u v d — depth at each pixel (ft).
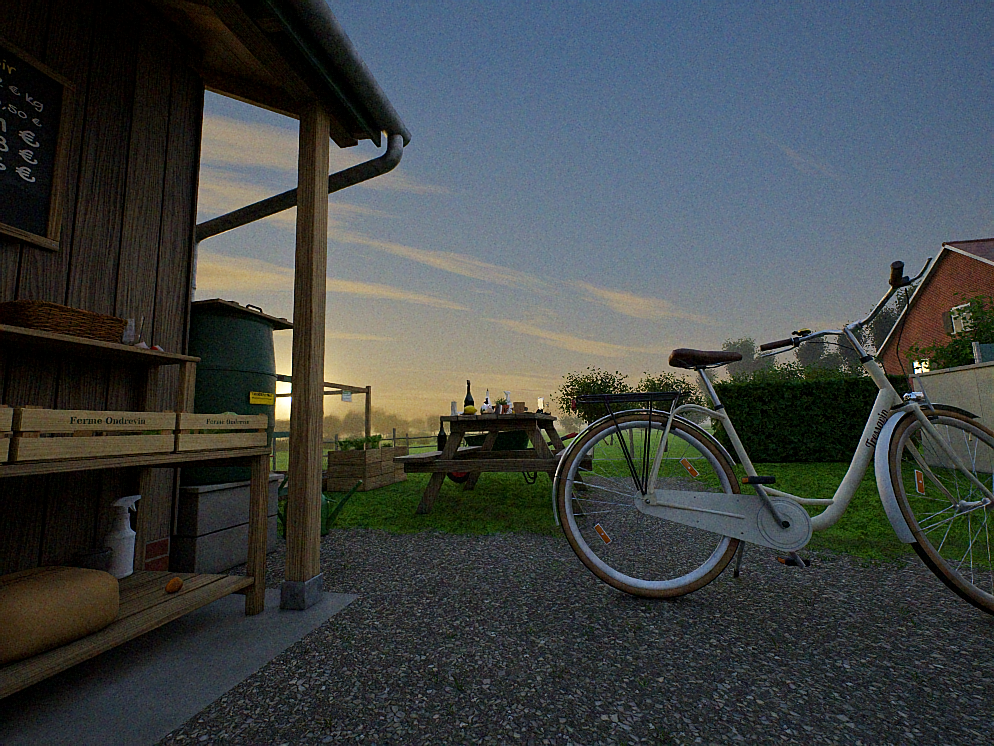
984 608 4.181
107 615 3.703
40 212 4.798
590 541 7.719
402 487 15.919
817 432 20.630
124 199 5.727
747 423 21.231
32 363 4.681
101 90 5.515
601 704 3.208
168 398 6.149
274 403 7.686
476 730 2.973
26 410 3.072
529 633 4.347
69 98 5.102
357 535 8.696
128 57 5.872
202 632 4.567
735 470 18.055
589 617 4.667
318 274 5.730
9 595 3.307
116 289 5.569
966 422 5.121
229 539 6.785
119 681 3.689
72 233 5.140
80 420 3.390
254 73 6.865
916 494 11.309
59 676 3.797
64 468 3.253
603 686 3.428
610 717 3.062
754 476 4.671
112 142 5.608
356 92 5.941
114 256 5.553
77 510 5.003
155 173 6.150
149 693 3.502
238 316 7.077
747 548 7.003
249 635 4.465
